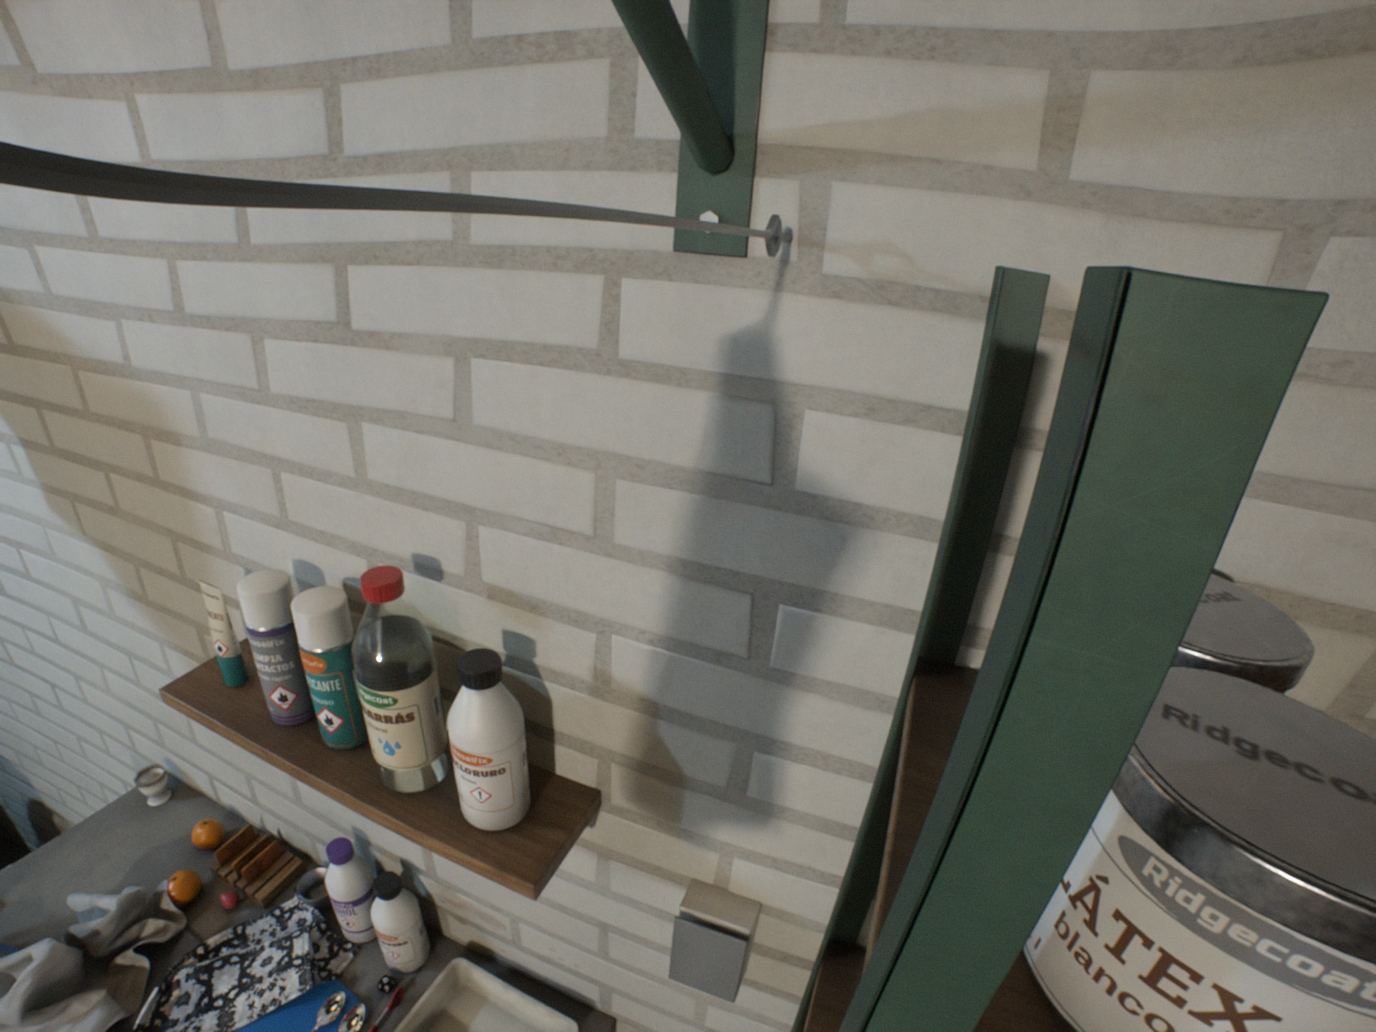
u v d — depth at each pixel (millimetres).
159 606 862
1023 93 313
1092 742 129
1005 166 331
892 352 391
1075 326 127
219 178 78
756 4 339
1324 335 302
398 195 108
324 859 952
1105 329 103
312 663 589
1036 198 331
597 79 390
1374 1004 159
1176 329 98
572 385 478
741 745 546
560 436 498
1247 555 352
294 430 608
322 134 475
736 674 520
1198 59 283
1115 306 100
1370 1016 161
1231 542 353
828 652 483
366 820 841
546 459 511
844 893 567
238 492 681
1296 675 255
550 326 468
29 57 561
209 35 480
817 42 340
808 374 414
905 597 446
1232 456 101
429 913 884
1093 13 289
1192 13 278
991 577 418
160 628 886
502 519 549
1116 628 119
